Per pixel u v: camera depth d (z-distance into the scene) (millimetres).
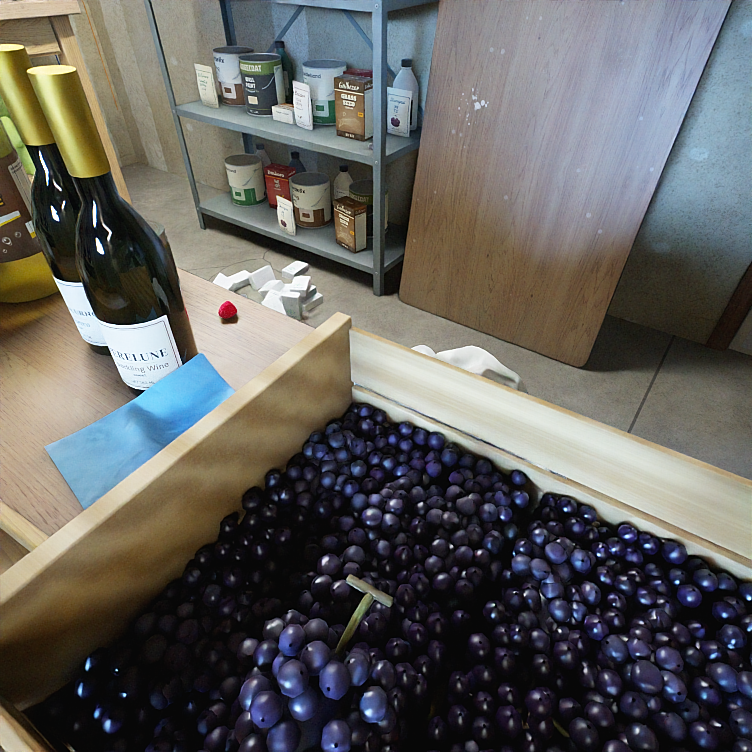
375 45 1559
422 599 360
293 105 2092
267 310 723
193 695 311
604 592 366
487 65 1560
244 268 2297
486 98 1596
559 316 1731
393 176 2245
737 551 356
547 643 328
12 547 439
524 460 454
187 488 346
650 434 1541
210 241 2493
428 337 1907
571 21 1403
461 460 442
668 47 1313
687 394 1671
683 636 333
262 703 243
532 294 1754
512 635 325
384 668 265
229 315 700
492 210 1720
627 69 1374
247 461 393
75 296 586
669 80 1335
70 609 299
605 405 1633
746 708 306
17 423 559
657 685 303
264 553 375
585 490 406
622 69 1380
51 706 304
